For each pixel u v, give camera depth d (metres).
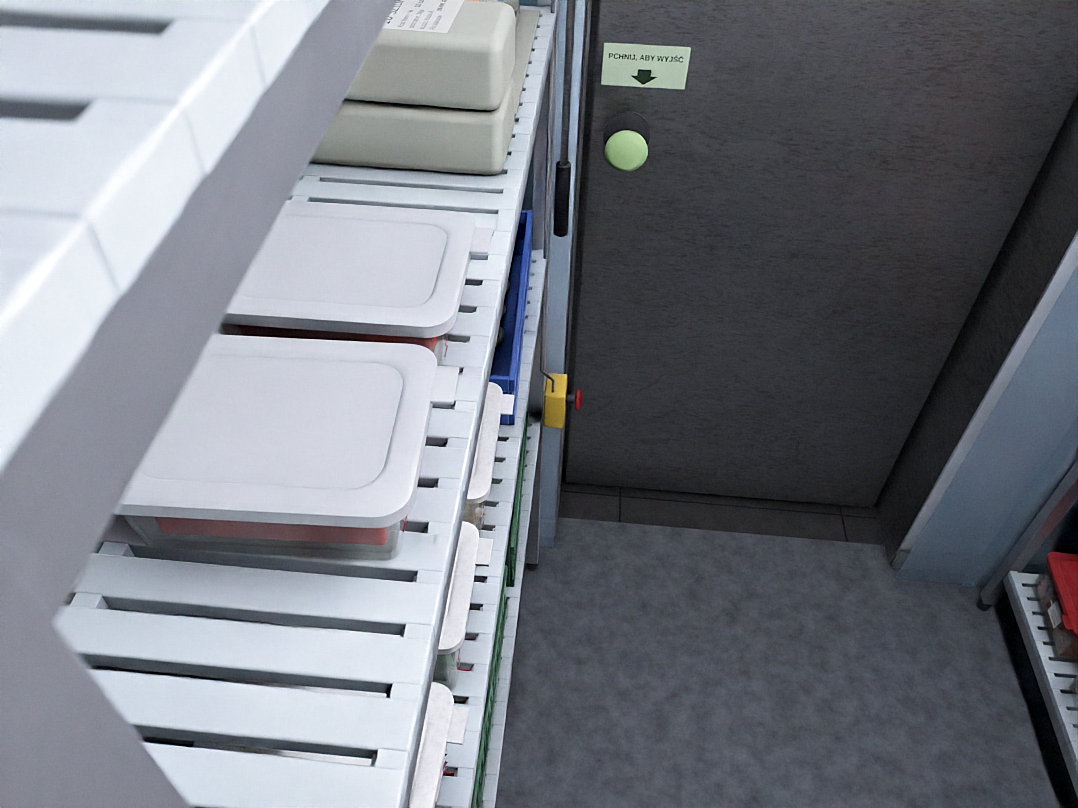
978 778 1.800
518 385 1.195
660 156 1.614
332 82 0.236
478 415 0.645
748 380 2.001
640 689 1.927
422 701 0.483
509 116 0.843
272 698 0.459
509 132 0.855
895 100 1.495
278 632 0.486
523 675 1.946
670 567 2.159
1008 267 1.679
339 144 0.827
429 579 0.514
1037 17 1.377
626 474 2.286
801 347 1.915
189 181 0.155
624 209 1.704
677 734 1.855
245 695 0.460
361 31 0.260
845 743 1.848
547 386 1.662
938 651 2.006
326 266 0.627
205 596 0.502
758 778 1.792
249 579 0.511
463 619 0.814
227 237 0.176
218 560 0.531
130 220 0.135
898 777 1.798
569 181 1.366
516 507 1.407
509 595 1.427
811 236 1.707
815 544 2.217
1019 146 1.534
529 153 0.902
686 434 2.152
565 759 1.813
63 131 0.141
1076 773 1.653
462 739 0.734
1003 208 1.624
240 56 0.172
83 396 0.129
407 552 0.527
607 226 1.736
